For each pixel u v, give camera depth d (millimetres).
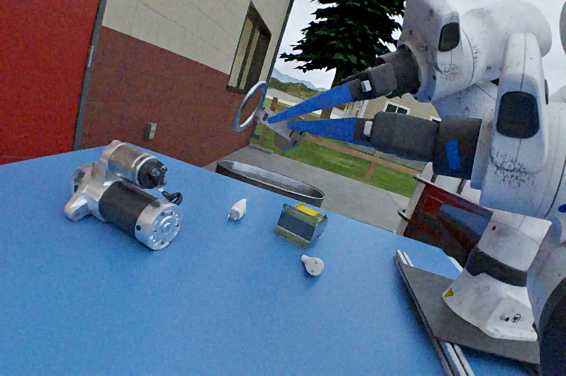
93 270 471
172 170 1060
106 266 491
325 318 544
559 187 179
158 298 463
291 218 798
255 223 848
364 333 534
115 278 472
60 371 298
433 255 1050
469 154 223
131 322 401
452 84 324
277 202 1080
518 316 590
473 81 330
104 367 324
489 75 334
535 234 550
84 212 590
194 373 359
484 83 371
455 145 228
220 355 398
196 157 3666
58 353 317
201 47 2773
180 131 2963
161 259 560
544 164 179
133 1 1654
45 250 472
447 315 603
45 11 1133
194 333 421
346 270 748
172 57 2331
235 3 3181
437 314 596
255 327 470
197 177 1071
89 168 624
